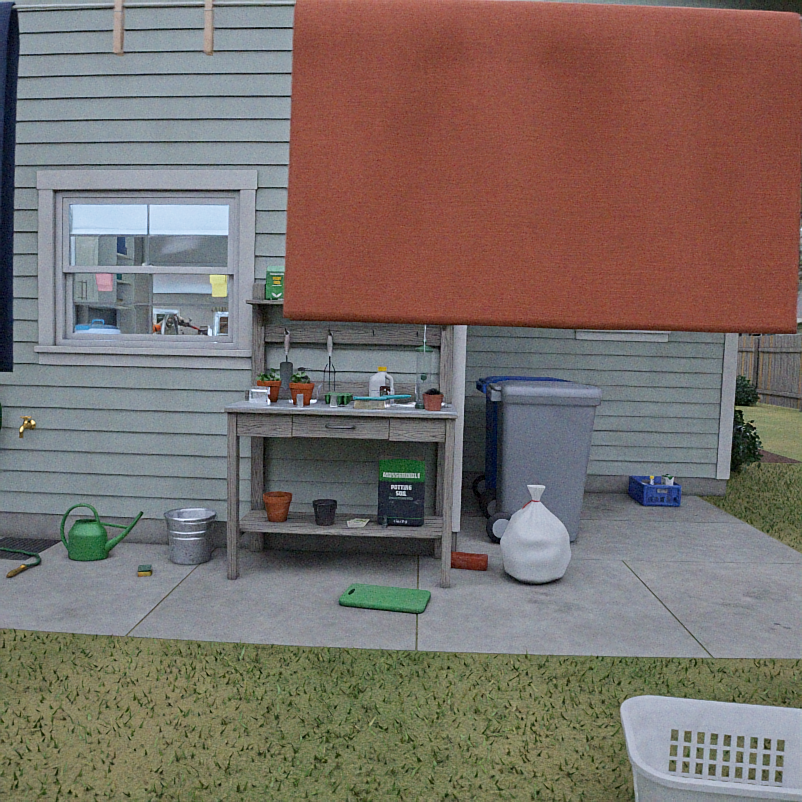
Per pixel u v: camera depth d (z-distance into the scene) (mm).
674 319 921
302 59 915
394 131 917
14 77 956
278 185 3782
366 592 3222
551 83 913
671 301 918
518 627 2918
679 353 5657
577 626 2938
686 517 4956
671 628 2926
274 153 3774
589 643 2765
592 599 3267
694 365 5664
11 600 3022
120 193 3840
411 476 3574
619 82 903
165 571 3507
